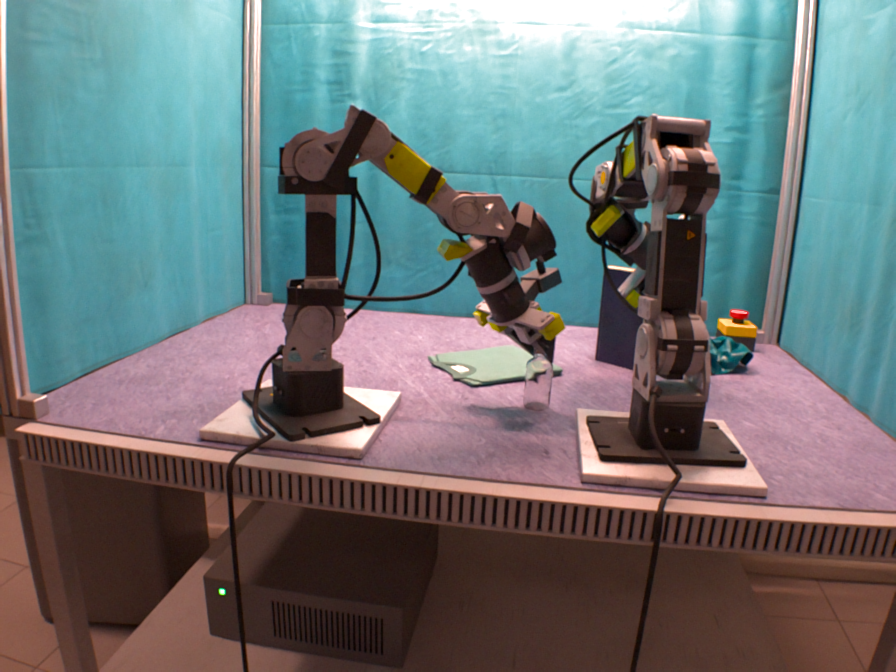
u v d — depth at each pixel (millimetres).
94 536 1388
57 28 857
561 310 1500
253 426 811
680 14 1304
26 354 875
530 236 854
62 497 889
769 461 800
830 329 1145
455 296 1524
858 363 1019
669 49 1325
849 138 1086
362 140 765
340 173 769
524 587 1358
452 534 1555
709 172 730
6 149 755
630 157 861
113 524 1384
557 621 1251
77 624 924
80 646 930
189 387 976
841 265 1113
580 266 1463
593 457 768
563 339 1370
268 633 1130
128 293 1101
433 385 1043
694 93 1340
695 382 795
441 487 715
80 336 992
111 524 1383
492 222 824
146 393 940
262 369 864
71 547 911
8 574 1596
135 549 1403
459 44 1387
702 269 772
